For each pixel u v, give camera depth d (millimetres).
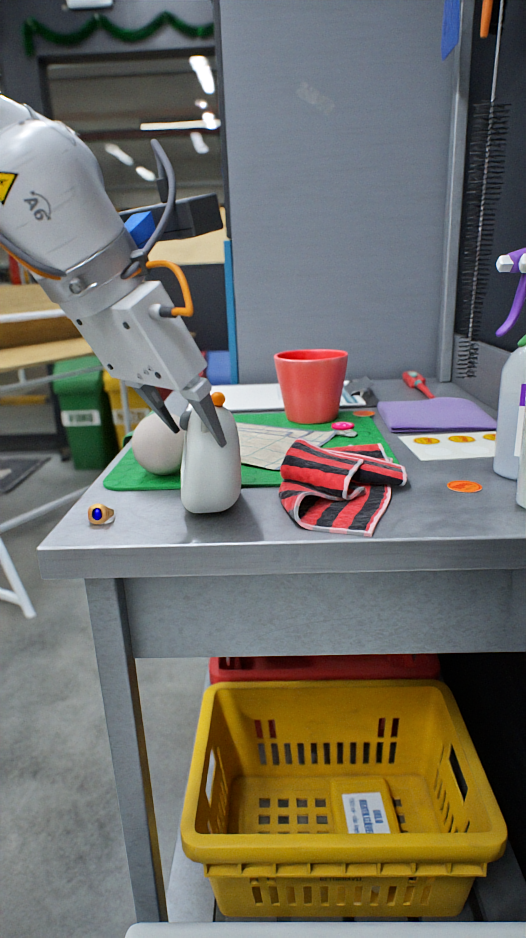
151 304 427
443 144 1089
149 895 670
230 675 1001
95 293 424
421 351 1210
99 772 1282
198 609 573
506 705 953
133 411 3170
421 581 557
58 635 1781
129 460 727
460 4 952
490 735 1034
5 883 1054
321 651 585
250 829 908
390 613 569
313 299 1183
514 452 607
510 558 501
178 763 1297
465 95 988
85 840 1128
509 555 500
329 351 901
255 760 996
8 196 379
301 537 508
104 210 409
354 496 572
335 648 583
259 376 1235
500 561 502
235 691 972
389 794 923
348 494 573
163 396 3139
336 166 1105
